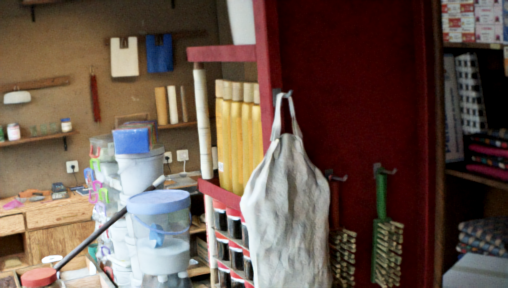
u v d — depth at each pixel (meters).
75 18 4.989
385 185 1.426
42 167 5.272
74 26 5.007
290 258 1.335
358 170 1.425
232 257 1.668
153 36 5.145
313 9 1.284
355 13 1.313
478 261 2.142
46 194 5.139
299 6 1.273
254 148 1.438
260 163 1.293
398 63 1.378
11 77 4.981
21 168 5.222
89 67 5.144
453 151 2.453
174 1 5.138
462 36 2.376
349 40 1.327
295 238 1.323
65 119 5.081
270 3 1.219
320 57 1.320
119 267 2.993
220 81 1.609
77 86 5.161
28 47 4.950
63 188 5.165
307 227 1.327
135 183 2.684
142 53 5.236
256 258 1.330
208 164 1.732
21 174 5.237
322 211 1.333
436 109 1.367
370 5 1.318
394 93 1.397
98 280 3.175
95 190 3.123
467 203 2.862
